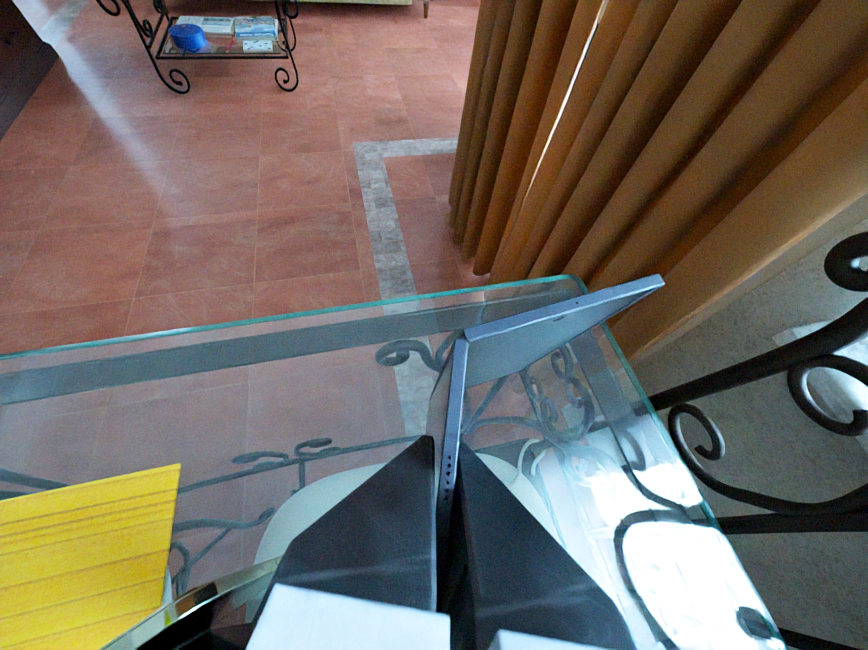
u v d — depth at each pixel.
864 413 0.192
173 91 1.822
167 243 1.288
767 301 0.475
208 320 1.135
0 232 1.248
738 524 0.263
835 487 0.433
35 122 1.590
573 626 0.052
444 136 1.821
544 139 0.729
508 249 0.964
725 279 0.408
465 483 0.084
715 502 0.602
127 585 0.212
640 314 0.533
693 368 0.603
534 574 0.060
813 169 0.308
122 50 1.998
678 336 0.635
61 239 1.256
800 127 0.362
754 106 0.330
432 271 1.328
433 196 1.560
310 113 1.825
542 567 0.062
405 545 0.060
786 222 0.339
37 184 1.388
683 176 0.413
